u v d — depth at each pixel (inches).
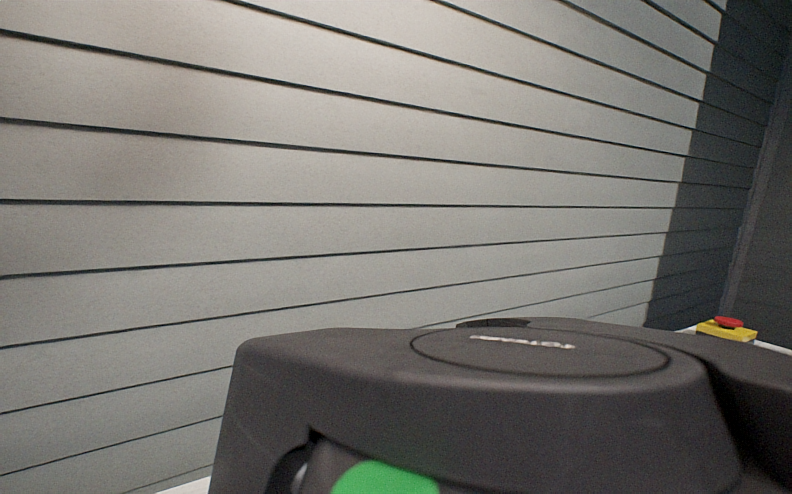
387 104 16.64
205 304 14.45
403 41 16.11
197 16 12.22
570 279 27.88
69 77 10.96
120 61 11.52
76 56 10.97
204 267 14.24
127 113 11.80
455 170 19.57
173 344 14.26
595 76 23.71
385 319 19.38
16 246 11.20
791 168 40.47
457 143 19.09
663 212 33.38
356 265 17.75
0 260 11.06
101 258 12.34
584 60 22.89
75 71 11.01
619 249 30.64
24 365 12.04
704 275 42.51
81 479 13.69
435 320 21.25
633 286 33.81
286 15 13.61
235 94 13.35
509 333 2.03
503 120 20.28
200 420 15.41
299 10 13.66
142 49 11.59
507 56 19.45
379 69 15.94
